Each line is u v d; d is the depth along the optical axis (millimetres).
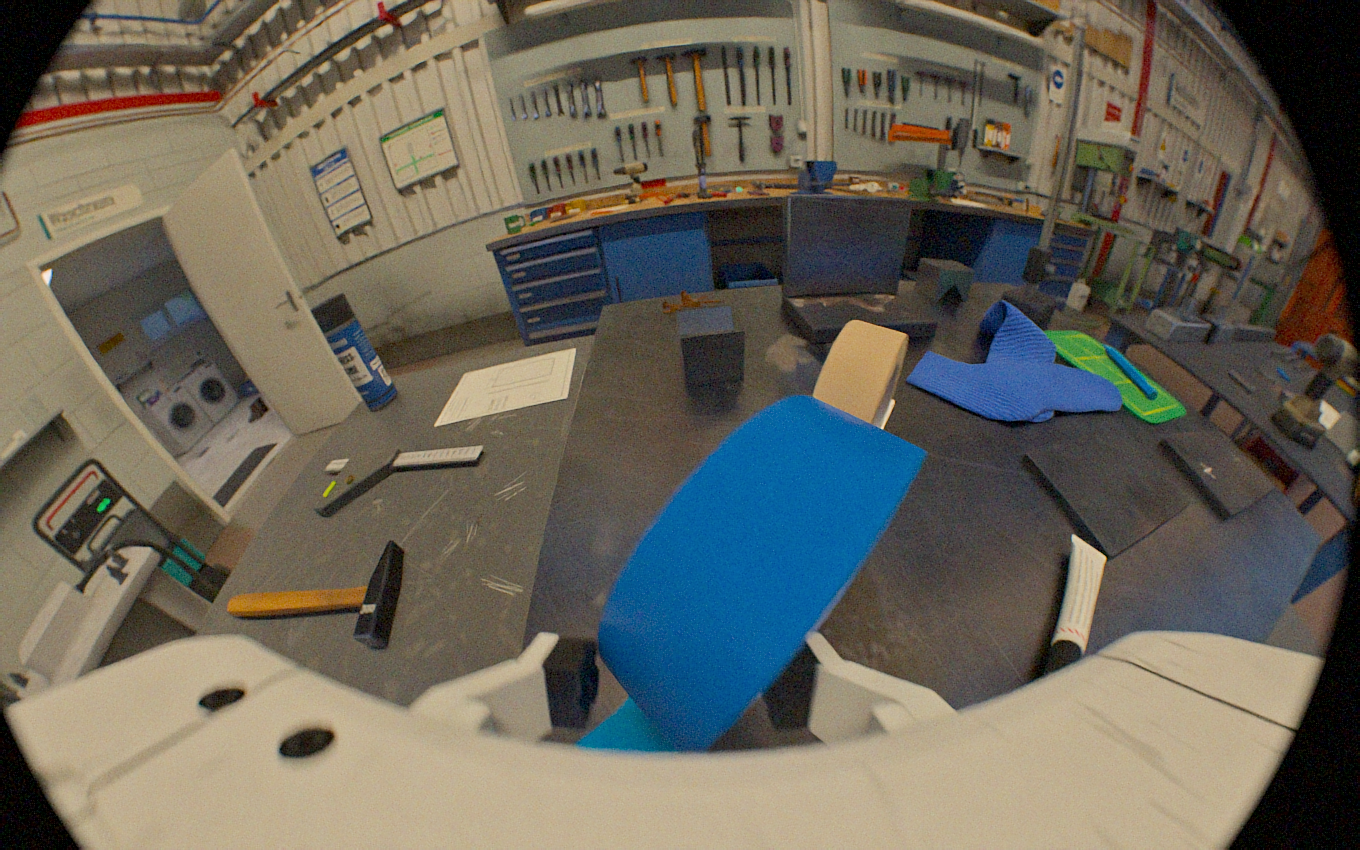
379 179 1843
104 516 456
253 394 3670
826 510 58
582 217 1636
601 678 134
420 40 1273
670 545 67
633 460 235
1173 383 1168
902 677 110
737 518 63
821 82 1543
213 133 1092
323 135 1530
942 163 1634
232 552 1313
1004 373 232
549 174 1949
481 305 2557
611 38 1400
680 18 1322
